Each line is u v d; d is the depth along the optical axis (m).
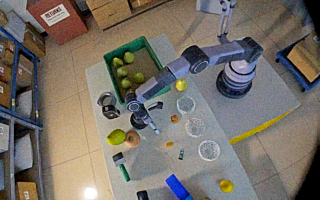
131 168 0.910
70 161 1.900
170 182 0.739
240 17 2.063
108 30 2.646
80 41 2.726
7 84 2.004
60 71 2.564
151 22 2.456
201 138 0.873
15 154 1.775
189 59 0.603
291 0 1.725
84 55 2.561
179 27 2.270
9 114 1.771
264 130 1.471
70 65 2.556
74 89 2.333
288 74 1.600
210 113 0.913
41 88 2.530
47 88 2.492
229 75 0.903
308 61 1.276
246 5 2.116
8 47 2.169
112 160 0.958
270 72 1.012
